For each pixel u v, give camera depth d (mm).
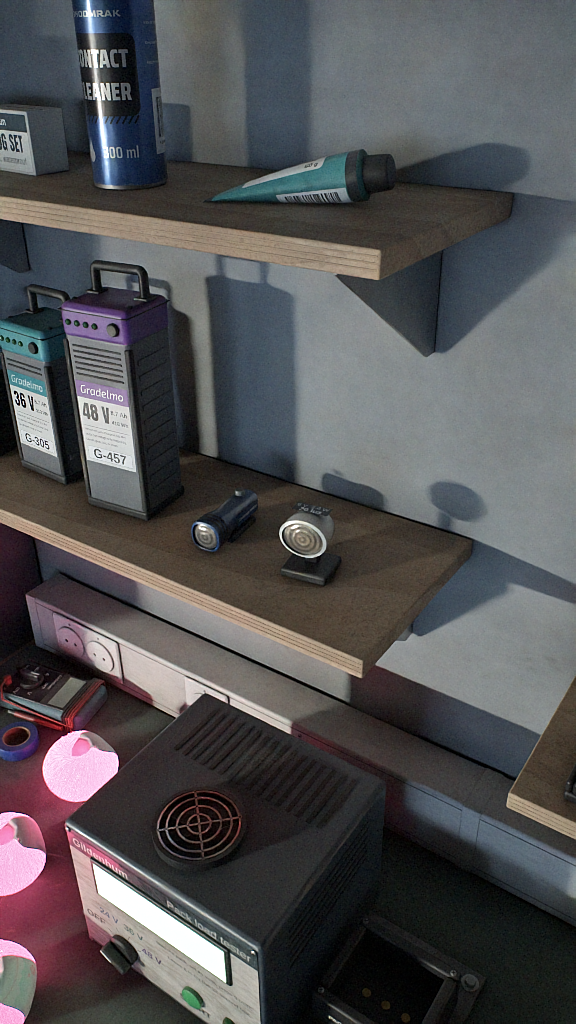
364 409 881
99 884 827
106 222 661
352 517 912
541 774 730
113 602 1287
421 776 986
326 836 800
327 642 732
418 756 1012
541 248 707
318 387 903
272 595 792
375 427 883
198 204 674
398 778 992
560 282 710
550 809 698
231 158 842
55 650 1332
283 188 658
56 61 916
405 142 734
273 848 789
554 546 822
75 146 953
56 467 979
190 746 900
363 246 546
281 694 1108
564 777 727
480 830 949
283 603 781
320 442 934
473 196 686
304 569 810
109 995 871
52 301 1089
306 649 744
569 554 816
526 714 933
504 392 782
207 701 959
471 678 956
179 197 701
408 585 803
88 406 872
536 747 757
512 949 907
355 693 1079
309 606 776
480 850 964
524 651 897
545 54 643
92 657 1258
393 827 1036
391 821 1034
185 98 843
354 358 861
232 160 843
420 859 1005
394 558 842
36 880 988
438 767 997
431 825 994
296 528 783
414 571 822
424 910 948
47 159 809
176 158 881
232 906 738
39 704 1199
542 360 748
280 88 780
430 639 966
